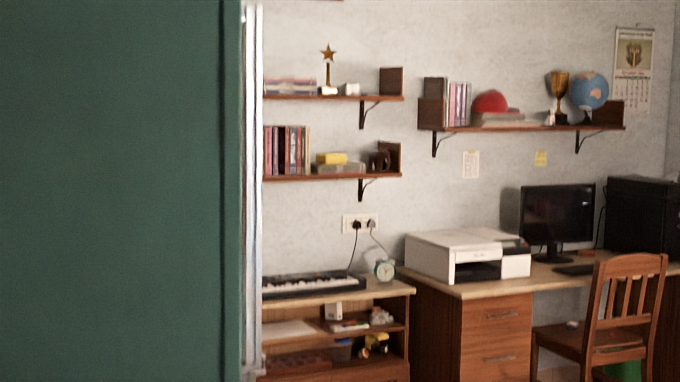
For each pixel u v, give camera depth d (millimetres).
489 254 3526
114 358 794
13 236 740
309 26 3541
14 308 748
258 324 1944
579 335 3815
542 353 4361
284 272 3632
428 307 3588
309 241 3667
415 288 3528
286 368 3377
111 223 777
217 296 833
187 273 816
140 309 799
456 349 3399
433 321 3555
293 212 3615
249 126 1874
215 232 824
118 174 774
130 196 782
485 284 3490
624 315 3633
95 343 784
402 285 3571
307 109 3584
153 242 797
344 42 3624
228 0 802
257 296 1934
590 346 3576
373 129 3742
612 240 4222
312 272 3541
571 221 4003
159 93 782
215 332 837
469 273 3492
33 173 741
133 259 790
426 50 3815
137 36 766
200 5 789
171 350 819
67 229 760
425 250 3610
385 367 3522
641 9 4370
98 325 783
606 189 4420
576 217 4013
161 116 785
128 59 765
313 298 3325
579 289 4422
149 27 770
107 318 786
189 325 824
